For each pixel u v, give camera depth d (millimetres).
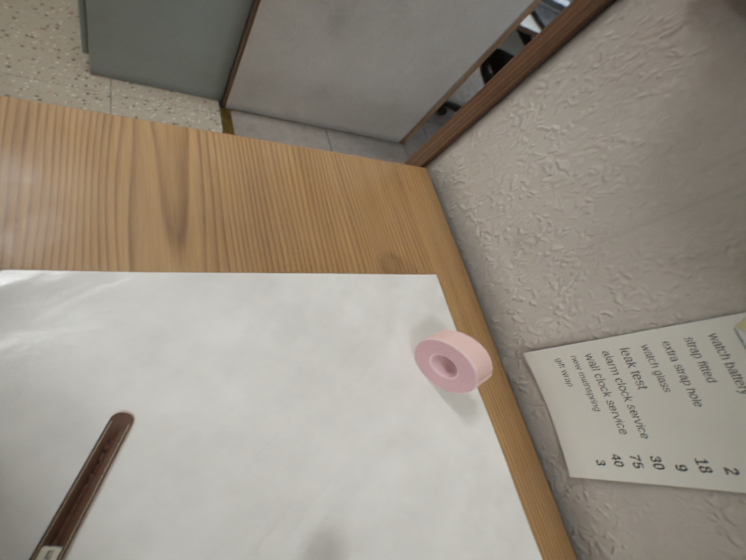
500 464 396
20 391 261
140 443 277
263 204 417
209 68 1504
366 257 445
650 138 344
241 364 331
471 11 1405
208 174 405
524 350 449
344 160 504
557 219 416
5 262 292
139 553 250
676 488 327
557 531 390
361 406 360
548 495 405
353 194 483
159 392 296
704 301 312
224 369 324
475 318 476
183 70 1495
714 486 304
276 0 1261
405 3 1338
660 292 337
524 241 450
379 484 335
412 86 1707
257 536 281
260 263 384
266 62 1477
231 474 292
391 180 526
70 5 1557
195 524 269
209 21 1329
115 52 1383
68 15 1531
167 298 330
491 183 489
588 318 389
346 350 380
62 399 269
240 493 289
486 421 412
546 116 427
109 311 307
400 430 366
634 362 352
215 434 299
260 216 409
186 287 341
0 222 303
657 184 339
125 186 360
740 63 294
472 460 384
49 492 245
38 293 291
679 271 326
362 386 370
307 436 327
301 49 1447
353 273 427
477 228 508
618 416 363
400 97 1759
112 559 244
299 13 1314
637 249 352
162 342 313
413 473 352
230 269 367
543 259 430
